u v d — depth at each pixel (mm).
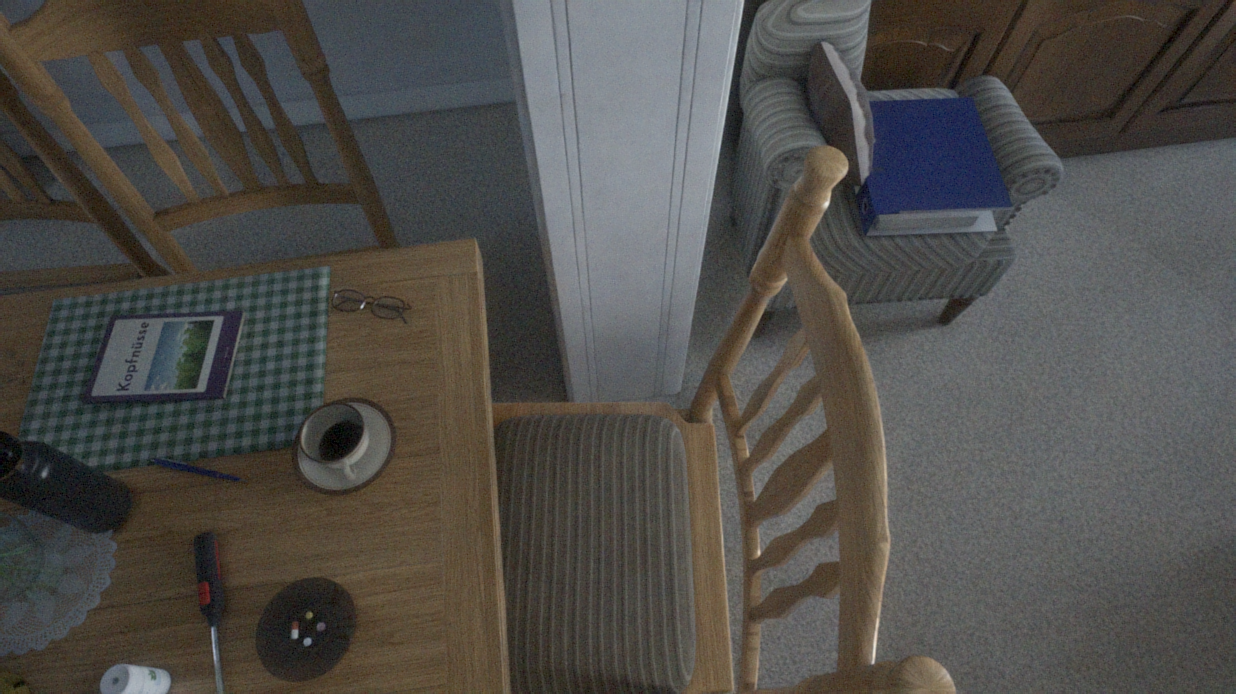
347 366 1093
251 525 981
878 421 701
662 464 1294
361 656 901
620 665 1140
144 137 1258
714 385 1234
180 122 1254
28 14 1932
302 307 1140
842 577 727
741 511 1112
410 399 1065
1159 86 1976
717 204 2180
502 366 1936
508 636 1162
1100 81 1921
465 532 971
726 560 1687
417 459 1021
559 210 1171
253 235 2157
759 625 1014
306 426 982
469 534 970
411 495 997
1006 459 1789
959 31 1712
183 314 1128
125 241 1454
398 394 1069
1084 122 2062
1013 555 1681
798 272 858
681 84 975
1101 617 1614
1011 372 1900
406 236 2145
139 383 1073
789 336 1963
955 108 1610
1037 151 1517
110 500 949
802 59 1524
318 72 1181
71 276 1549
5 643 915
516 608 1181
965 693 1547
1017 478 1766
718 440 1827
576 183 1120
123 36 1122
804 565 1679
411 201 2207
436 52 2208
